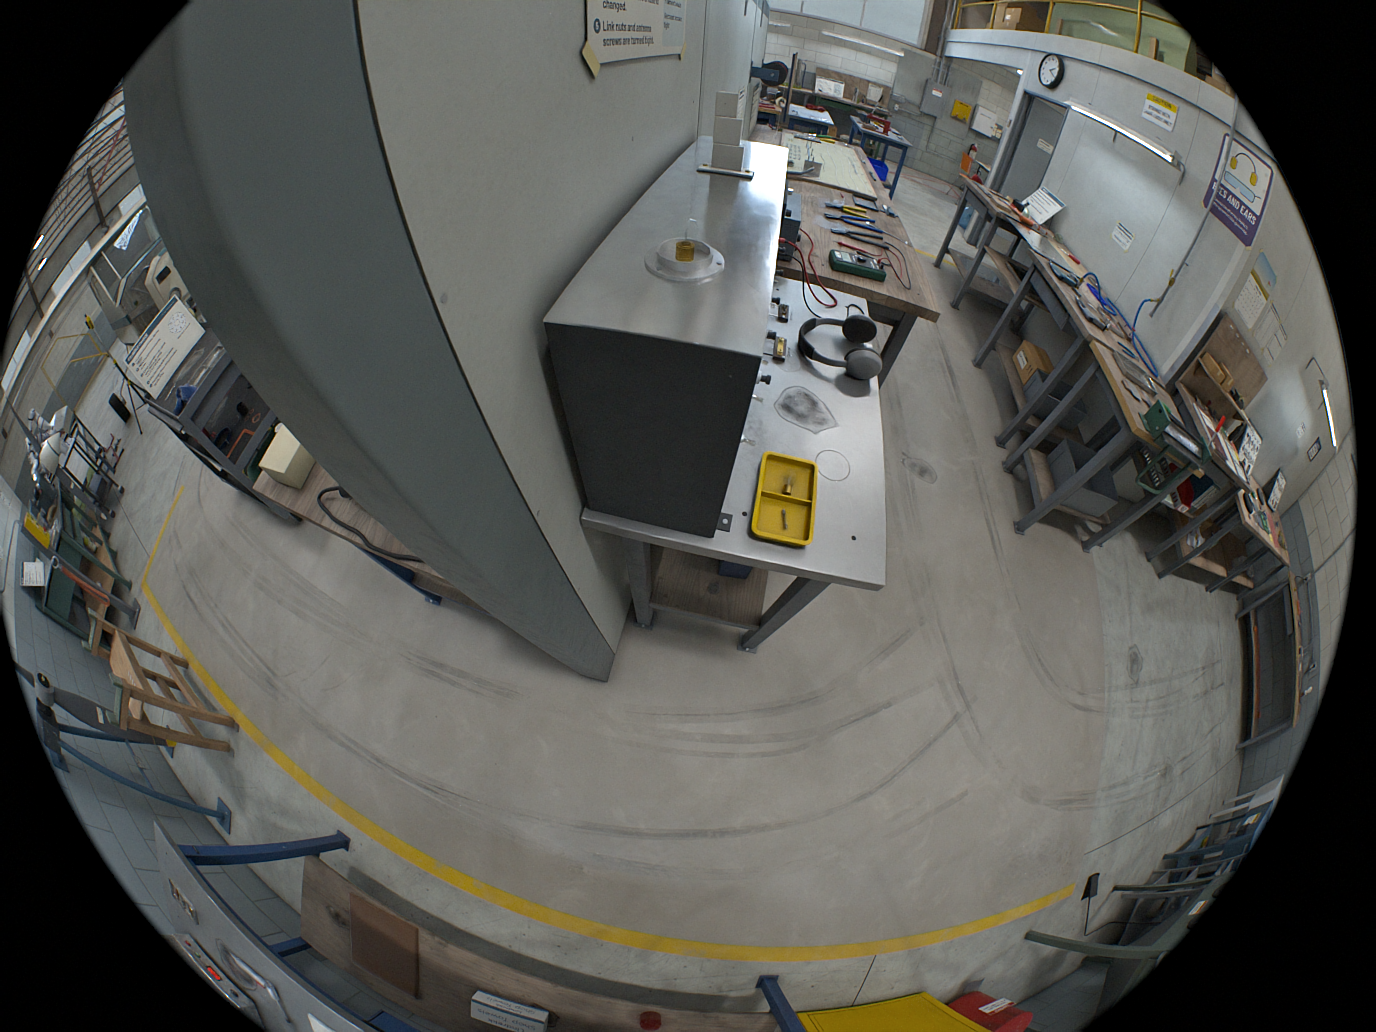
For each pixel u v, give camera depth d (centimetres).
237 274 9.4
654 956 79.5
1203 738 77.2
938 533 166.2
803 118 264.2
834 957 75.4
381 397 20.7
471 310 27.1
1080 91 105.2
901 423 198.0
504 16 14.7
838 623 146.0
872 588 63.0
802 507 67.6
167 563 130.1
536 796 110.9
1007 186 270.5
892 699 130.3
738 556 63.6
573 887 93.8
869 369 80.7
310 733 108.0
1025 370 190.7
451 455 29.4
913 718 125.9
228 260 8.8
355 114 10.7
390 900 77.3
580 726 125.0
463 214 22.3
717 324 35.7
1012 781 106.4
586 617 85.2
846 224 129.2
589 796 112.5
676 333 34.8
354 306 16.6
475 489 34.0
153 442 178.3
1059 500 139.6
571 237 38.8
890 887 90.5
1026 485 182.0
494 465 36.5
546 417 45.6
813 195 143.1
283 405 18.3
